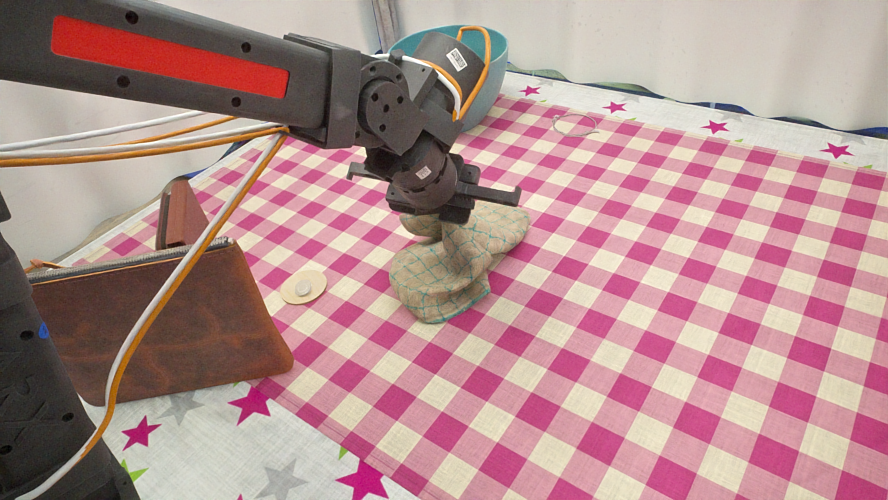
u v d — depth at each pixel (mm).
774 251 651
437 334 623
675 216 715
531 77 1043
